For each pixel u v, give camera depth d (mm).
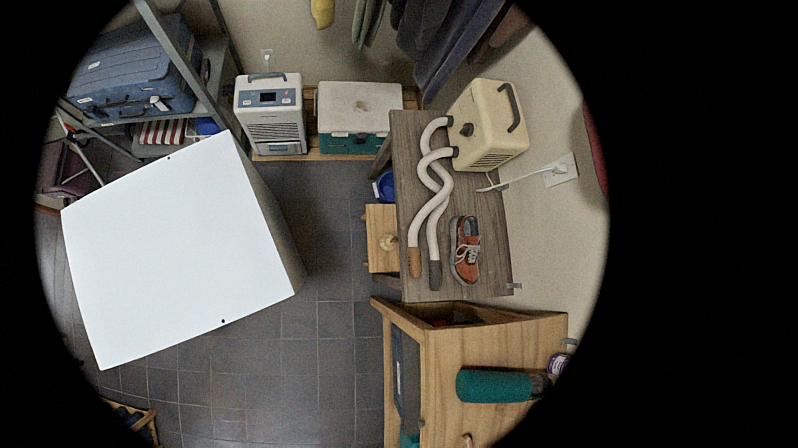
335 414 1263
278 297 618
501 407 519
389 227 1242
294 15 1078
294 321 1360
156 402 1256
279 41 1227
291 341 1339
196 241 644
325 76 1497
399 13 701
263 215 670
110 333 593
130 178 677
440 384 534
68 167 1095
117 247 638
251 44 1236
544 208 674
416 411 841
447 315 1103
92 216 655
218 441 1221
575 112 532
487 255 820
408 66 1403
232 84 1408
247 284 624
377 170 1363
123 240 642
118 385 1265
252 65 1387
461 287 800
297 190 1505
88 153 1552
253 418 1254
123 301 611
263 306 614
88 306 605
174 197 667
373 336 1347
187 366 1304
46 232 1440
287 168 1532
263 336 1343
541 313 668
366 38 711
